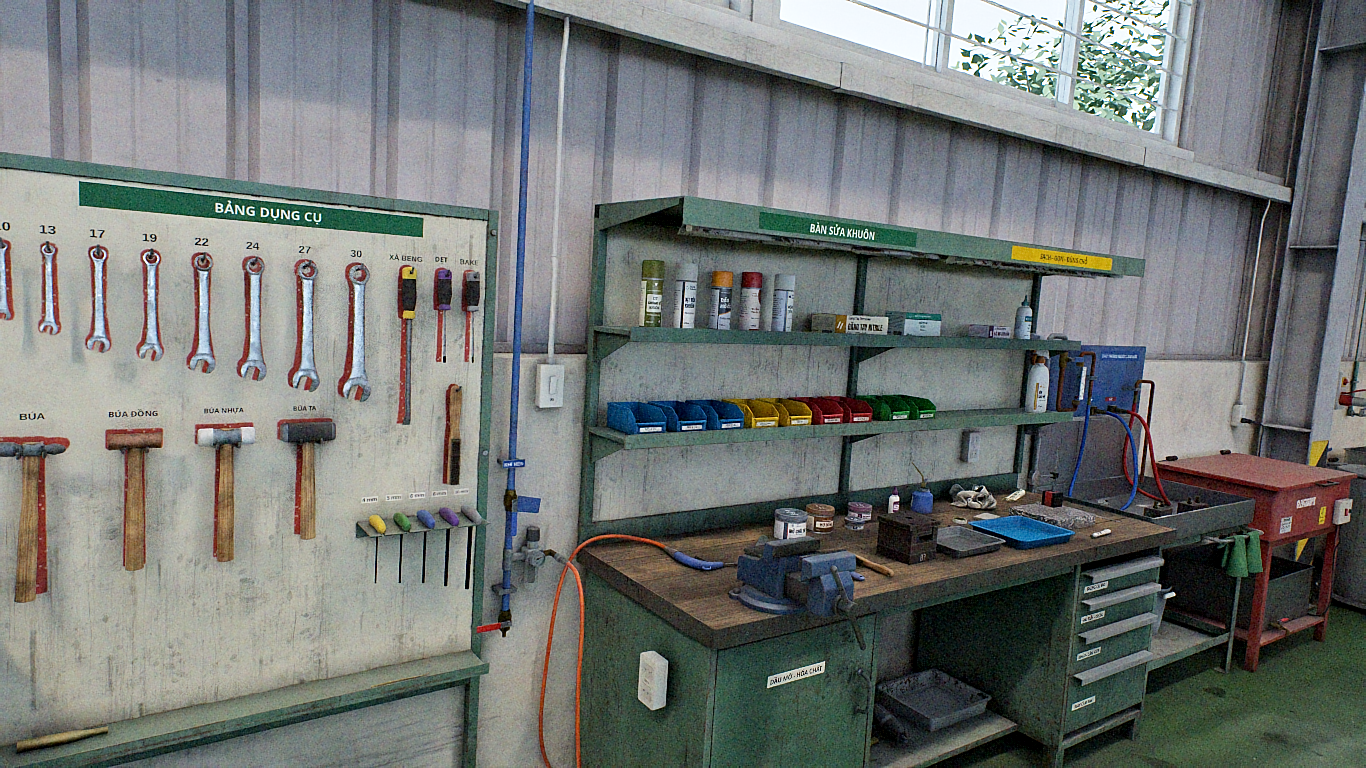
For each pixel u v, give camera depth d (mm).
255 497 2004
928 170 3491
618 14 2370
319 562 2105
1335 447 5926
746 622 2032
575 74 2549
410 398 2134
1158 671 3981
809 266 2928
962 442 3526
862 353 3060
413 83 2286
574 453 2515
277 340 1990
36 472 1726
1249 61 4905
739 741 2111
